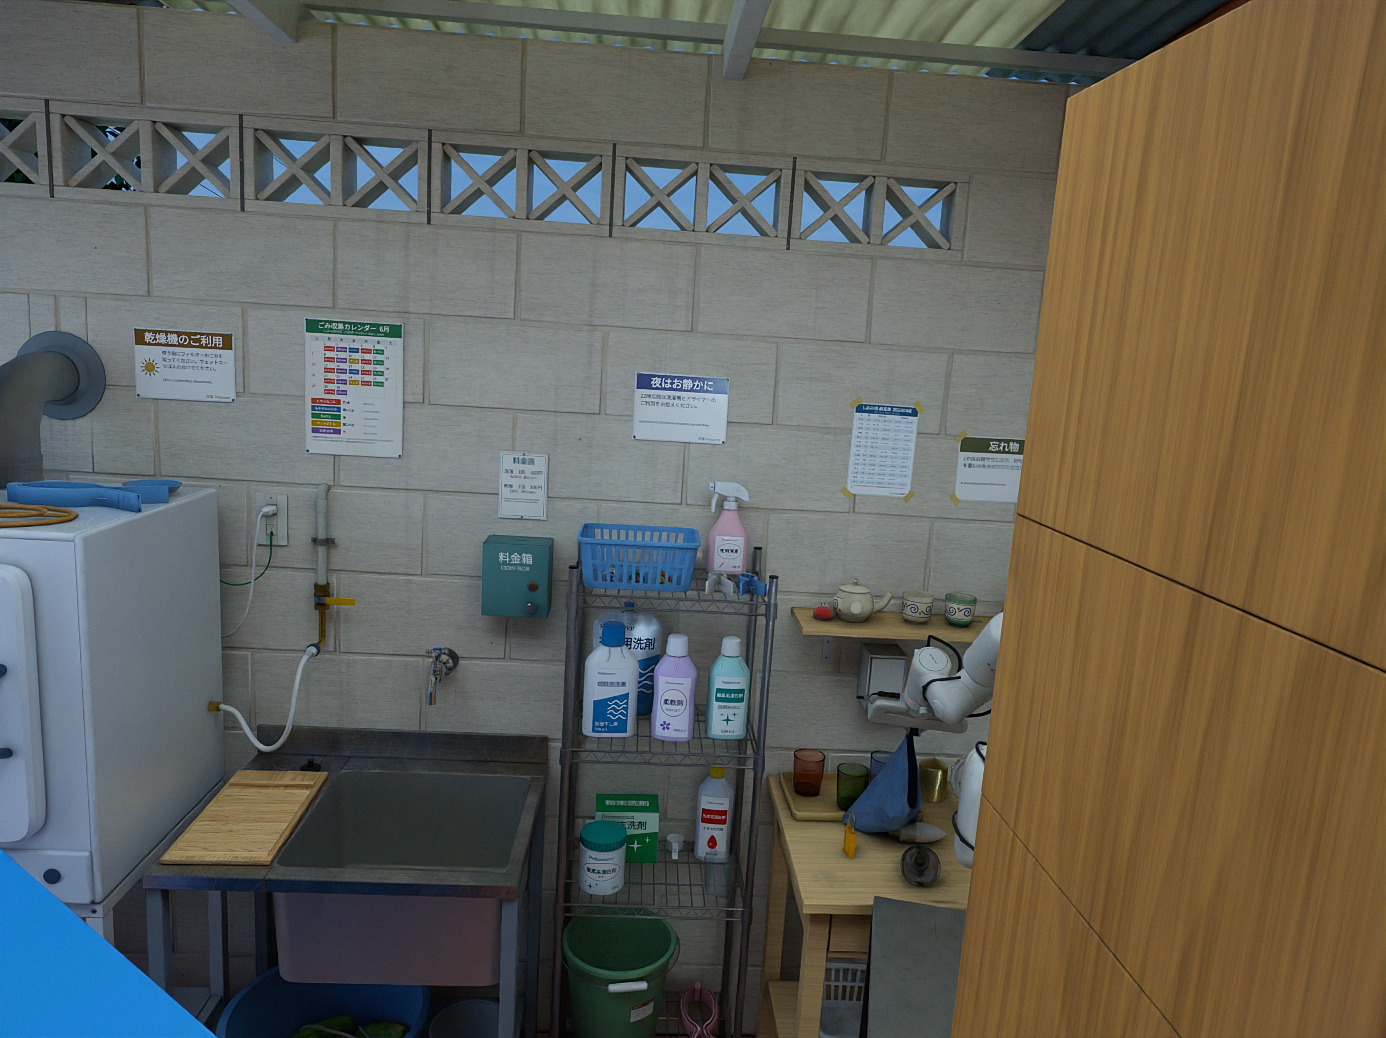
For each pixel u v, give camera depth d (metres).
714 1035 2.496
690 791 2.362
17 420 1.912
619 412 2.184
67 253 2.061
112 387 2.120
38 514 1.657
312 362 2.125
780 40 2.095
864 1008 1.803
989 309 2.186
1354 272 0.264
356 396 2.143
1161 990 0.337
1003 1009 0.462
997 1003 0.469
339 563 2.213
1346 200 0.268
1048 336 0.448
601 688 2.042
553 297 2.131
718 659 2.087
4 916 1.127
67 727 1.640
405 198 2.089
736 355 2.175
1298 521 0.281
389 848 2.248
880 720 1.964
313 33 2.007
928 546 2.285
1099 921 0.379
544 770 2.276
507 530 2.221
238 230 2.070
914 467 2.244
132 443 2.140
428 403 2.163
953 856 2.019
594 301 2.137
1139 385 0.369
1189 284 0.340
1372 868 0.248
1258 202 0.305
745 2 1.605
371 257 2.095
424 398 2.160
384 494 2.190
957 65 2.297
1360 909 0.252
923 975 1.576
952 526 2.275
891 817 1.978
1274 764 0.286
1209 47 0.334
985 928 0.487
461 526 2.214
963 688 1.767
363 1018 2.278
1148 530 0.358
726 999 2.438
